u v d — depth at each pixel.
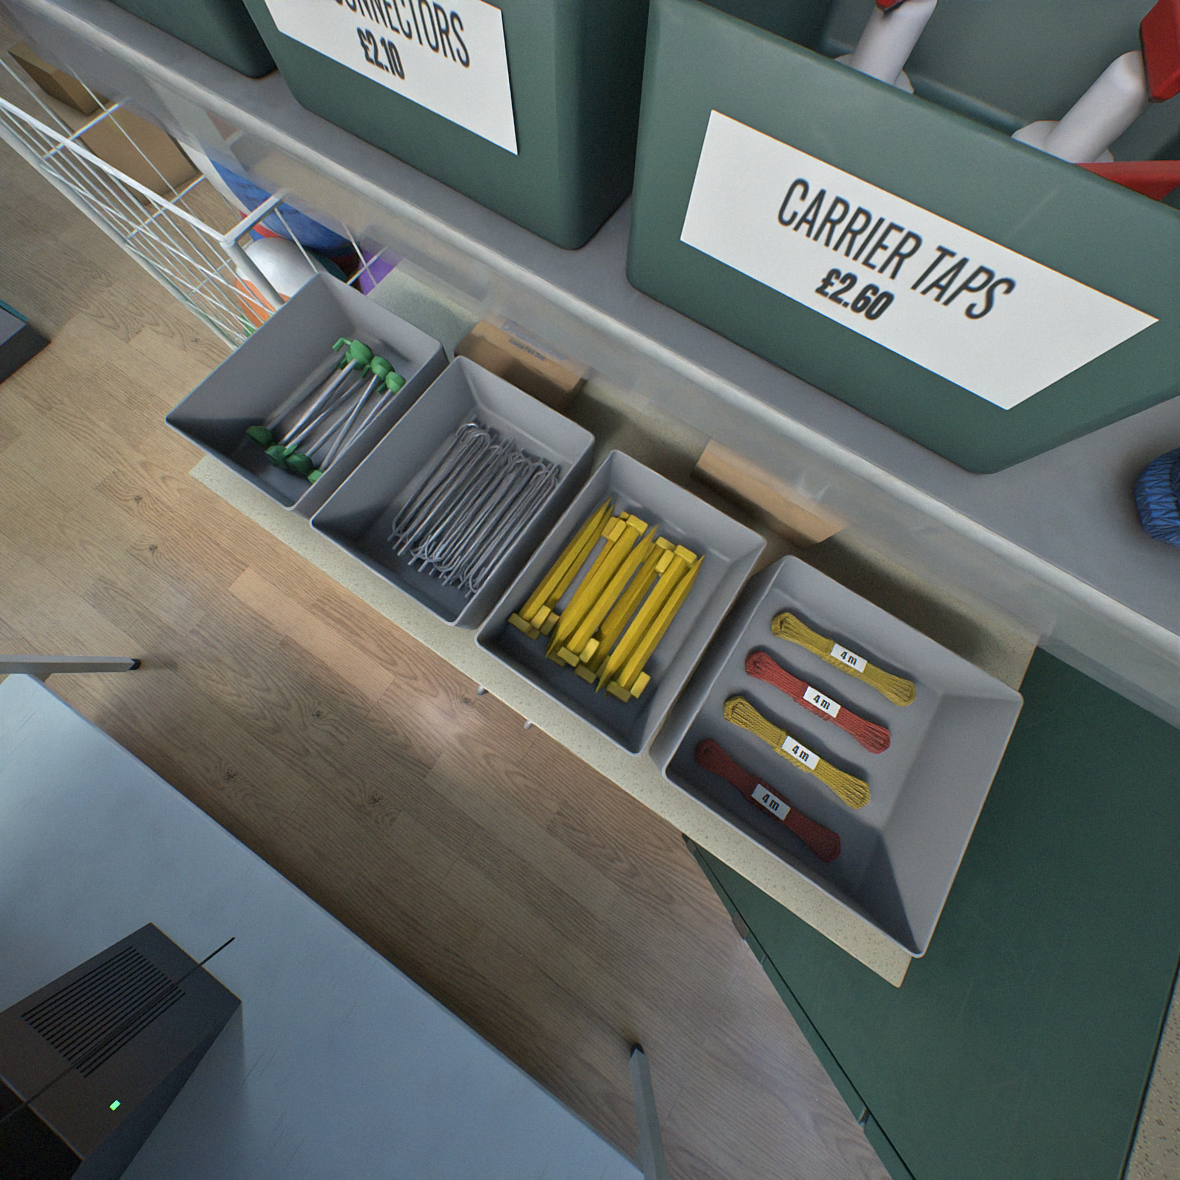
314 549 0.422
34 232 1.501
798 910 0.352
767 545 0.430
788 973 0.513
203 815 0.856
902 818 0.352
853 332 0.128
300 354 0.442
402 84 0.144
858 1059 0.393
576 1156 0.732
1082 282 0.091
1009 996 0.328
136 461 1.291
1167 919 0.282
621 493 0.436
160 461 1.292
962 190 0.090
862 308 0.120
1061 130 0.150
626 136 0.149
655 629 0.379
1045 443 0.123
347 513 0.382
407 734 1.111
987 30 0.168
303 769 1.087
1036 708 0.438
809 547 0.430
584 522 0.428
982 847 0.406
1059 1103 0.276
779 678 0.381
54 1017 0.622
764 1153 0.914
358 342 0.428
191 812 0.854
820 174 0.101
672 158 0.117
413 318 0.492
